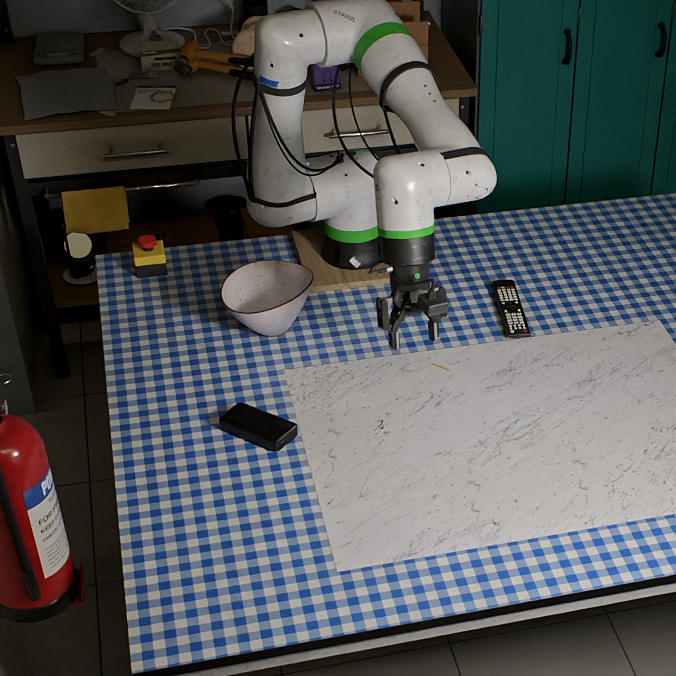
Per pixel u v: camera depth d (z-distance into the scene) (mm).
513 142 3975
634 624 3205
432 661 3085
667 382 2706
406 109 2449
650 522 2368
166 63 3658
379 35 2495
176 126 3494
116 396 2592
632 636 3174
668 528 2358
